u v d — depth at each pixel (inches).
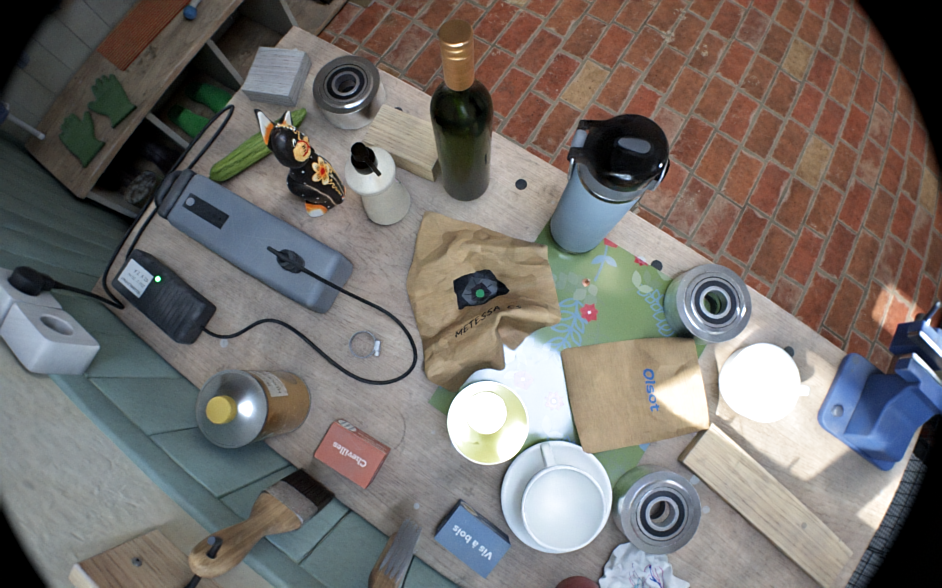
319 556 18.12
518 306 22.66
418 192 26.74
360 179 21.46
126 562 10.44
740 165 61.86
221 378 19.84
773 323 24.25
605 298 24.93
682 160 62.44
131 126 48.34
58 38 44.99
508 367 24.56
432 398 24.49
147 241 27.23
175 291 24.64
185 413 22.06
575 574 22.58
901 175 60.29
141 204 50.49
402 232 26.36
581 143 16.76
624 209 18.47
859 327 56.86
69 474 12.96
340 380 25.04
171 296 24.66
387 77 28.24
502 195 26.42
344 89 27.56
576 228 21.41
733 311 22.53
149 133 65.54
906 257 58.04
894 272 57.81
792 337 24.04
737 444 23.24
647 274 25.03
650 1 67.51
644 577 21.78
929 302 56.61
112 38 50.63
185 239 27.08
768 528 21.62
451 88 17.08
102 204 56.55
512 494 22.89
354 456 22.74
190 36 49.68
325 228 26.66
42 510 10.72
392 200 23.99
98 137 48.03
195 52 50.15
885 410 20.25
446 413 24.31
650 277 24.99
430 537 23.33
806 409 23.30
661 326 24.49
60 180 47.43
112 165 57.77
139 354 24.48
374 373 25.01
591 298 24.97
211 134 28.30
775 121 62.82
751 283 58.86
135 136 58.39
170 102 66.31
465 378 24.22
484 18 68.33
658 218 61.16
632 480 21.86
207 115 65.36
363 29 69.18
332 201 26.27
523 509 20.56
